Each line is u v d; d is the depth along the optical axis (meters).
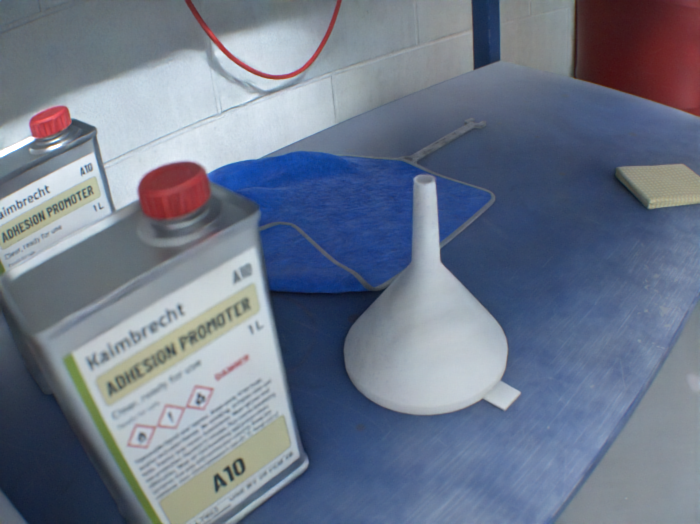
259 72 0.789
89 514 0.334
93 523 0.329
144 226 0.258
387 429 0.379
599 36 0.939
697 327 0.694
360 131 0.789
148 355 0.242
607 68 0.956
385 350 0.390
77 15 0.617
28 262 0.246
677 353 0.662
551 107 0.825
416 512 0.324
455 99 0.870
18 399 0.424
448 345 0.379
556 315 0.451
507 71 0.983
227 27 0.777
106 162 0.732
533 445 0.353
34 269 0.246
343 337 0.456
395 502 0.332
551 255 0.517
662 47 0.859
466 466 0.347
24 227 0.368
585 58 1.008
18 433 0.394
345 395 0.407
